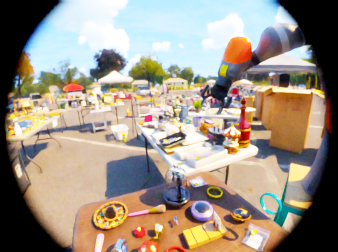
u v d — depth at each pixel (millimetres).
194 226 524
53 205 1492
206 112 2783
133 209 620
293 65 5736
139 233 486
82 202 1580
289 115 2414
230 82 625
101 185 1901
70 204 1536
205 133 1524
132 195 709
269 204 1409
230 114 2503
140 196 701
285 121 2489
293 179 671
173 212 598
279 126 2590
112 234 496
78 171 2243
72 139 3808
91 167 2367
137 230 499
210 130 1344
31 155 2817
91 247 436
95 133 4271
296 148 2394
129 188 1837
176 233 500
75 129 4828
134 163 2463
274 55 562
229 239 457
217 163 978
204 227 493
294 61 6145
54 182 1934
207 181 791
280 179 1785
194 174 863
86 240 462
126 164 2440
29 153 2918
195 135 1395
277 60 6604
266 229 468
